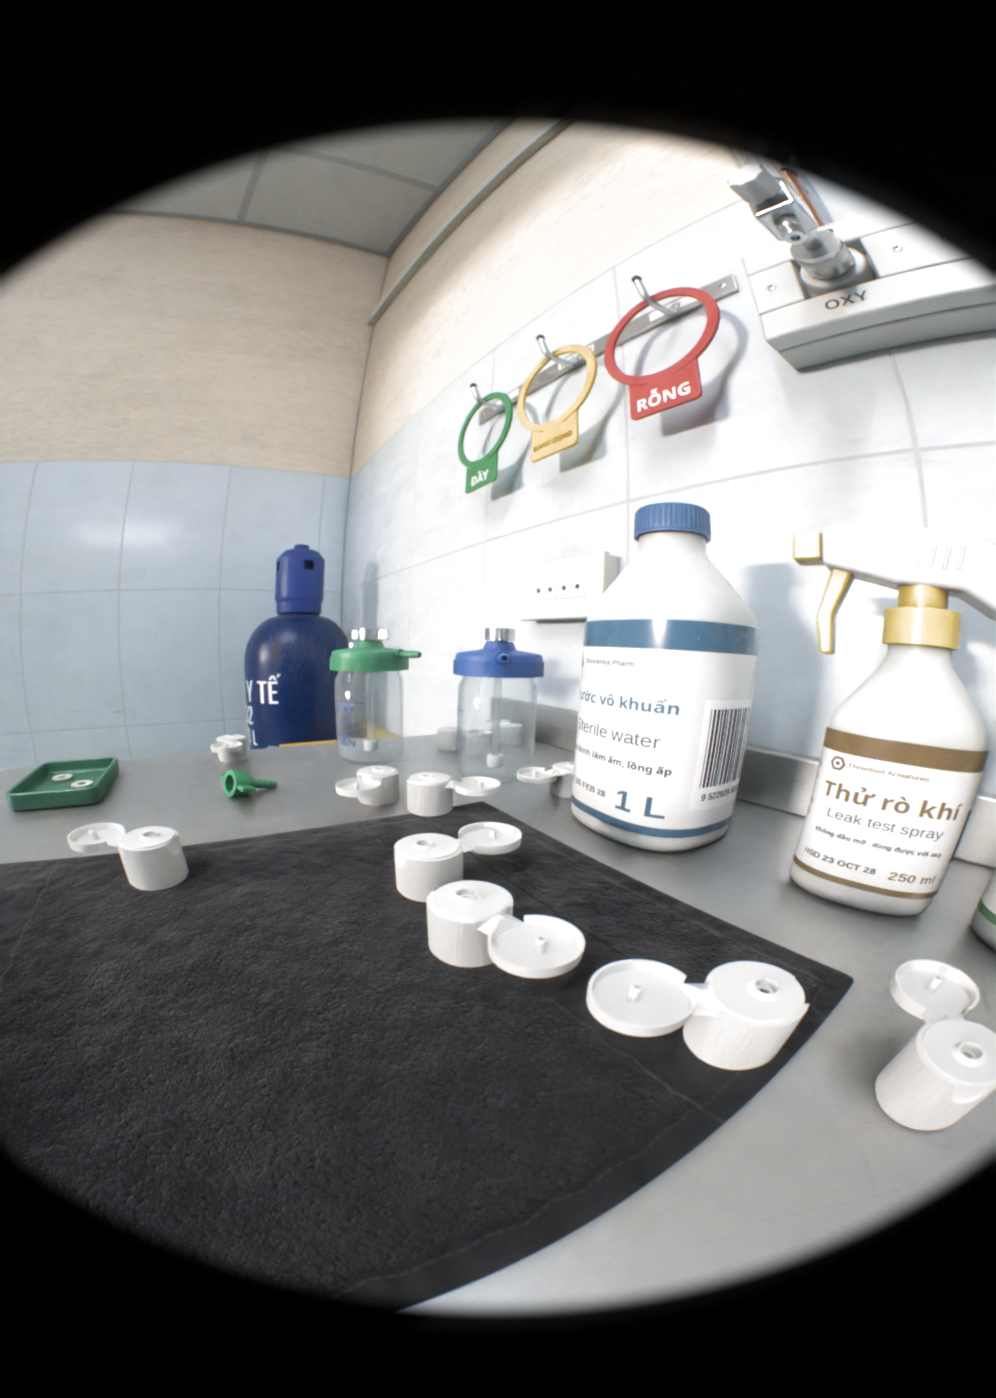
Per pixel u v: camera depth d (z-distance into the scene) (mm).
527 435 490
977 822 179
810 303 161
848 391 203
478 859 217
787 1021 78
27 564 719
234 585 1020
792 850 226
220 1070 77
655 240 262
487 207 465
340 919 157
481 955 132
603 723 243
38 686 796
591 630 248
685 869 211
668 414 329
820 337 178
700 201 199
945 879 170
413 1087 81
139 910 141
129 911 139
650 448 354
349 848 221
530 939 126
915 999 81
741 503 297
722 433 293
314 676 841
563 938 126
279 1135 60
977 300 88
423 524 741
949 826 132
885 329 148
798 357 207
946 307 106
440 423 669
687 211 216
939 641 133
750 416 269
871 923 146
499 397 463
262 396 907
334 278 856
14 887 133
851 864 159
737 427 281
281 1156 55
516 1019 109
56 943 108
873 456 208
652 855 229
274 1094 73
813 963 123
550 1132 68
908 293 112
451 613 682
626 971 109
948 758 130
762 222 107
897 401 180
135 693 937
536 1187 52
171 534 901
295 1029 97
